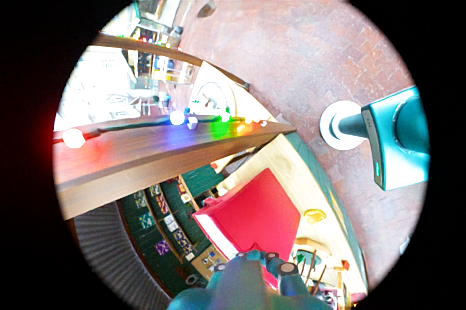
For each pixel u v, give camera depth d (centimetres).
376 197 45.4
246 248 14.1
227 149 14.2
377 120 12.1
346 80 46.0
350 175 64.9
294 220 26.5
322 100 67.5
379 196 43.0
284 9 40.9
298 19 41.5
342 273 16.4
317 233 27.1
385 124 10.6
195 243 131.8
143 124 5.3
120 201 91.3
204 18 107.0
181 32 178.3
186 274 83.4
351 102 48.1
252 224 18.1
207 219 34.1
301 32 48.4
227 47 108.6
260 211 21.4
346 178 68.2
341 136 57.3
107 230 44.9
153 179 7.4
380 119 11.4
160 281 57.8
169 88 357.7
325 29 34.0
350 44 28.5
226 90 47.9
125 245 58.5
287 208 28.0
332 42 37.4
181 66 227.5
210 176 187.0
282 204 27.7
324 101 66.6
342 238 19.8
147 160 5.3
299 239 32.5
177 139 7.6
